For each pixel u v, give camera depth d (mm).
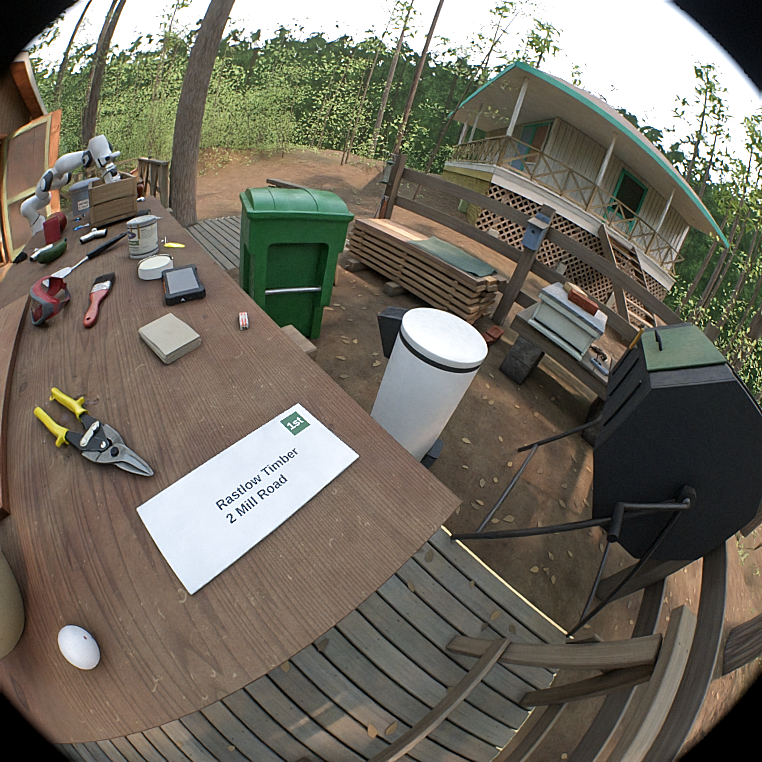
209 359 399
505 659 515
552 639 753
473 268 2119
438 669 671
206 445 304
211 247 2509
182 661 139
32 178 1290
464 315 2096
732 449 303
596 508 623
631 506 484
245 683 144
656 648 211
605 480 588
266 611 200
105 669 94
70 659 66
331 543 264
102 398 296
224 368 394
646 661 205
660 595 573
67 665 68
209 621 177
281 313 1581
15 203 1283
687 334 561
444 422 1101
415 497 322
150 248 593
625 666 242
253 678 150
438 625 795
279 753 352
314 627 200
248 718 430
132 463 247
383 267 2458
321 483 305
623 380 710
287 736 412
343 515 288
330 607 217
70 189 1768
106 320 400
